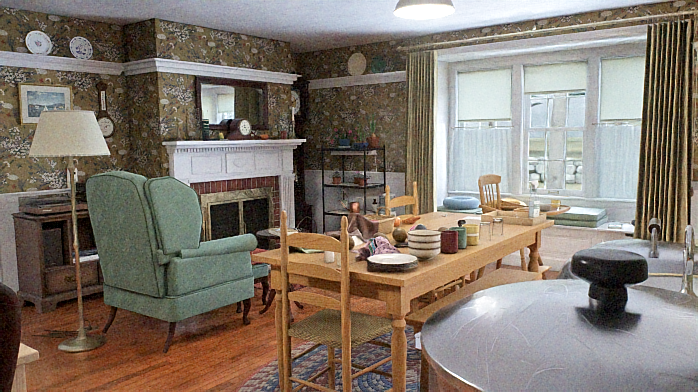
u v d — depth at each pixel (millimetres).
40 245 4211
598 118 5523
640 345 270
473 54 5794
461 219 3658
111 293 3702
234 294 3740
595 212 5189
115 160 5161
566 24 5044
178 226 3371
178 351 3433
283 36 5834
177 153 5030
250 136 5604
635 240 826
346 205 6545
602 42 5187
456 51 5702
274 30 5503
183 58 5110
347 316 2258
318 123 6907
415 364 3165
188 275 3428
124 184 3270
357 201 6649
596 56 5465
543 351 274
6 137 4423
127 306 3606
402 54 6100
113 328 3875
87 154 3315
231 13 4732
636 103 5308
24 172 4541
